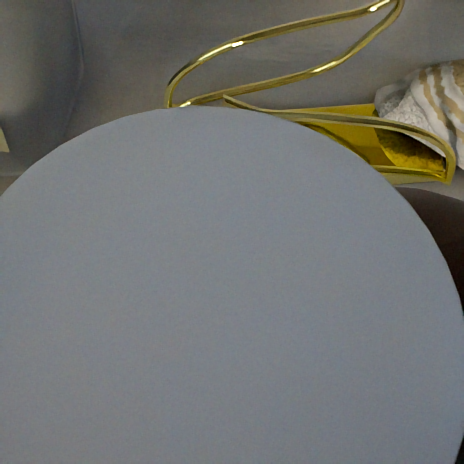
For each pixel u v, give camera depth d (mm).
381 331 81
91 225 83
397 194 82
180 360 81
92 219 83
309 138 83
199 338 81
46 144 594
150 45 657
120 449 81
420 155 612
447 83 575
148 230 82
